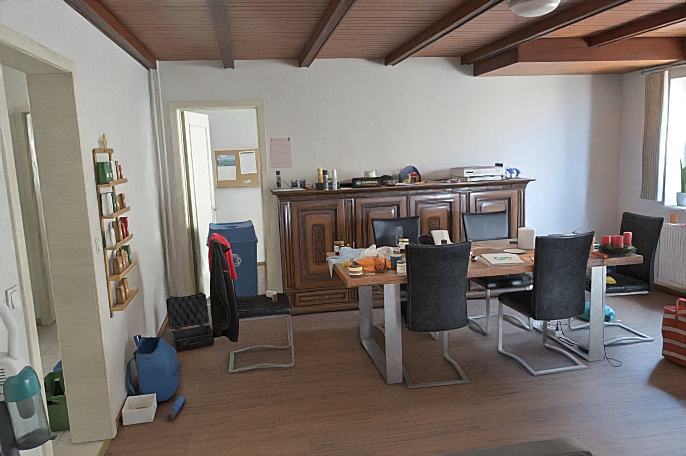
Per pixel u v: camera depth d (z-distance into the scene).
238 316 3.871
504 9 3.673
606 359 3.921
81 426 3.061
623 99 5.960
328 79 5.412
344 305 5.315
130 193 4.025
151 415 3.275
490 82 5.700
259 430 3.124
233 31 4.001
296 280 5.198
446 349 4.073
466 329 4.671
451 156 5.747
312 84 5.393
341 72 5.424
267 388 3.672
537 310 3.641
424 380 3.696
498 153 5.831
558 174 5.986
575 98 5.888
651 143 5.457
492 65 5.215
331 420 3.205
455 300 3.526
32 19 2.332
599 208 6.132
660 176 5.392
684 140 5.403
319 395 3.536
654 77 5.372
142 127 4.670
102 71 3.450
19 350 1.991
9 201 1.980
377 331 4.713
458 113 5.691
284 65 5.321
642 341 4.236
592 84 5.898
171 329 4.996
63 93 2.794
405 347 4.313
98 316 2.992
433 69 5.577
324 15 3.582
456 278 3.494
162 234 5.339
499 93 5.734
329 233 5.189
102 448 2.995
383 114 5.558
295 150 5.460
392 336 3.607
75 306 2.959
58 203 2.868
